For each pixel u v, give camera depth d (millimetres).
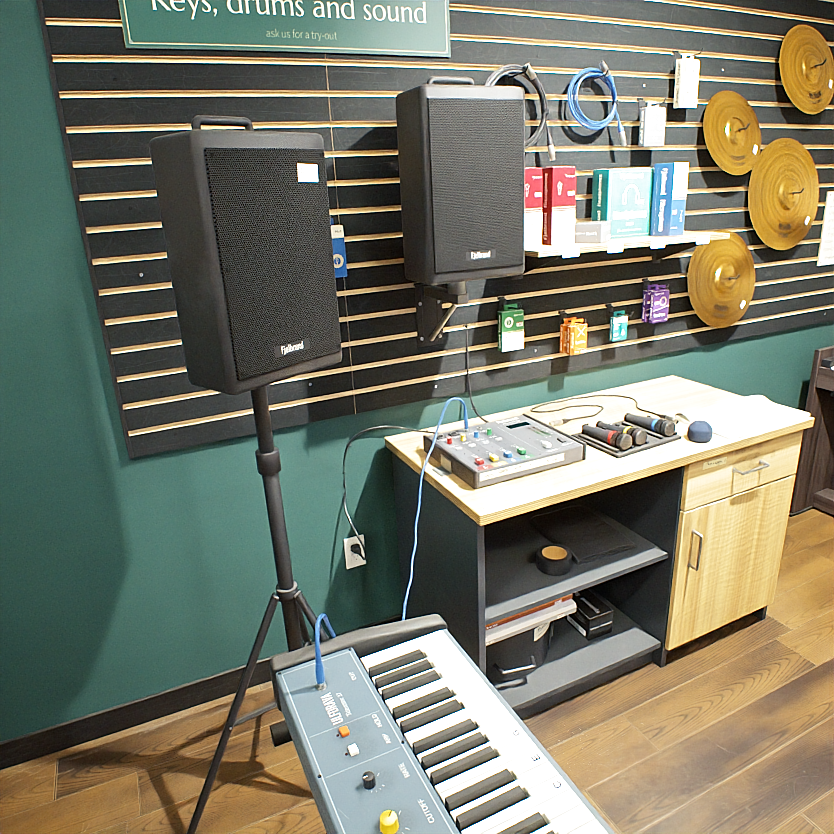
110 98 1460
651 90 2094
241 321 1162
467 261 1625
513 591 1818
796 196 2449
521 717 1918
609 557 1955
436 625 1087
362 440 2031
